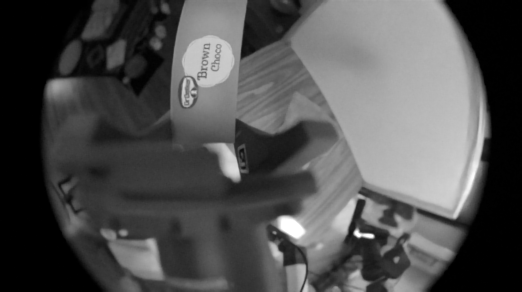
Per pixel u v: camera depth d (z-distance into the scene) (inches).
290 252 15.44
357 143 22.24
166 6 33.70
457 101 5.17
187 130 4.72
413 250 38.90
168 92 43.18
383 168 19.61
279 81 19.44
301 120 2.13
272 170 3.05
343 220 76.33
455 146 6.70
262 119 19.04
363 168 24.75
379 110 14.66
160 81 41.73
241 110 18.09
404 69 8.92
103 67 31.27
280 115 19.81
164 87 42.48
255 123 18.78
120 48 33.01
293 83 20.14
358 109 17.69
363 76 13.73
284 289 68.34
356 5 8.31
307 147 2.14
